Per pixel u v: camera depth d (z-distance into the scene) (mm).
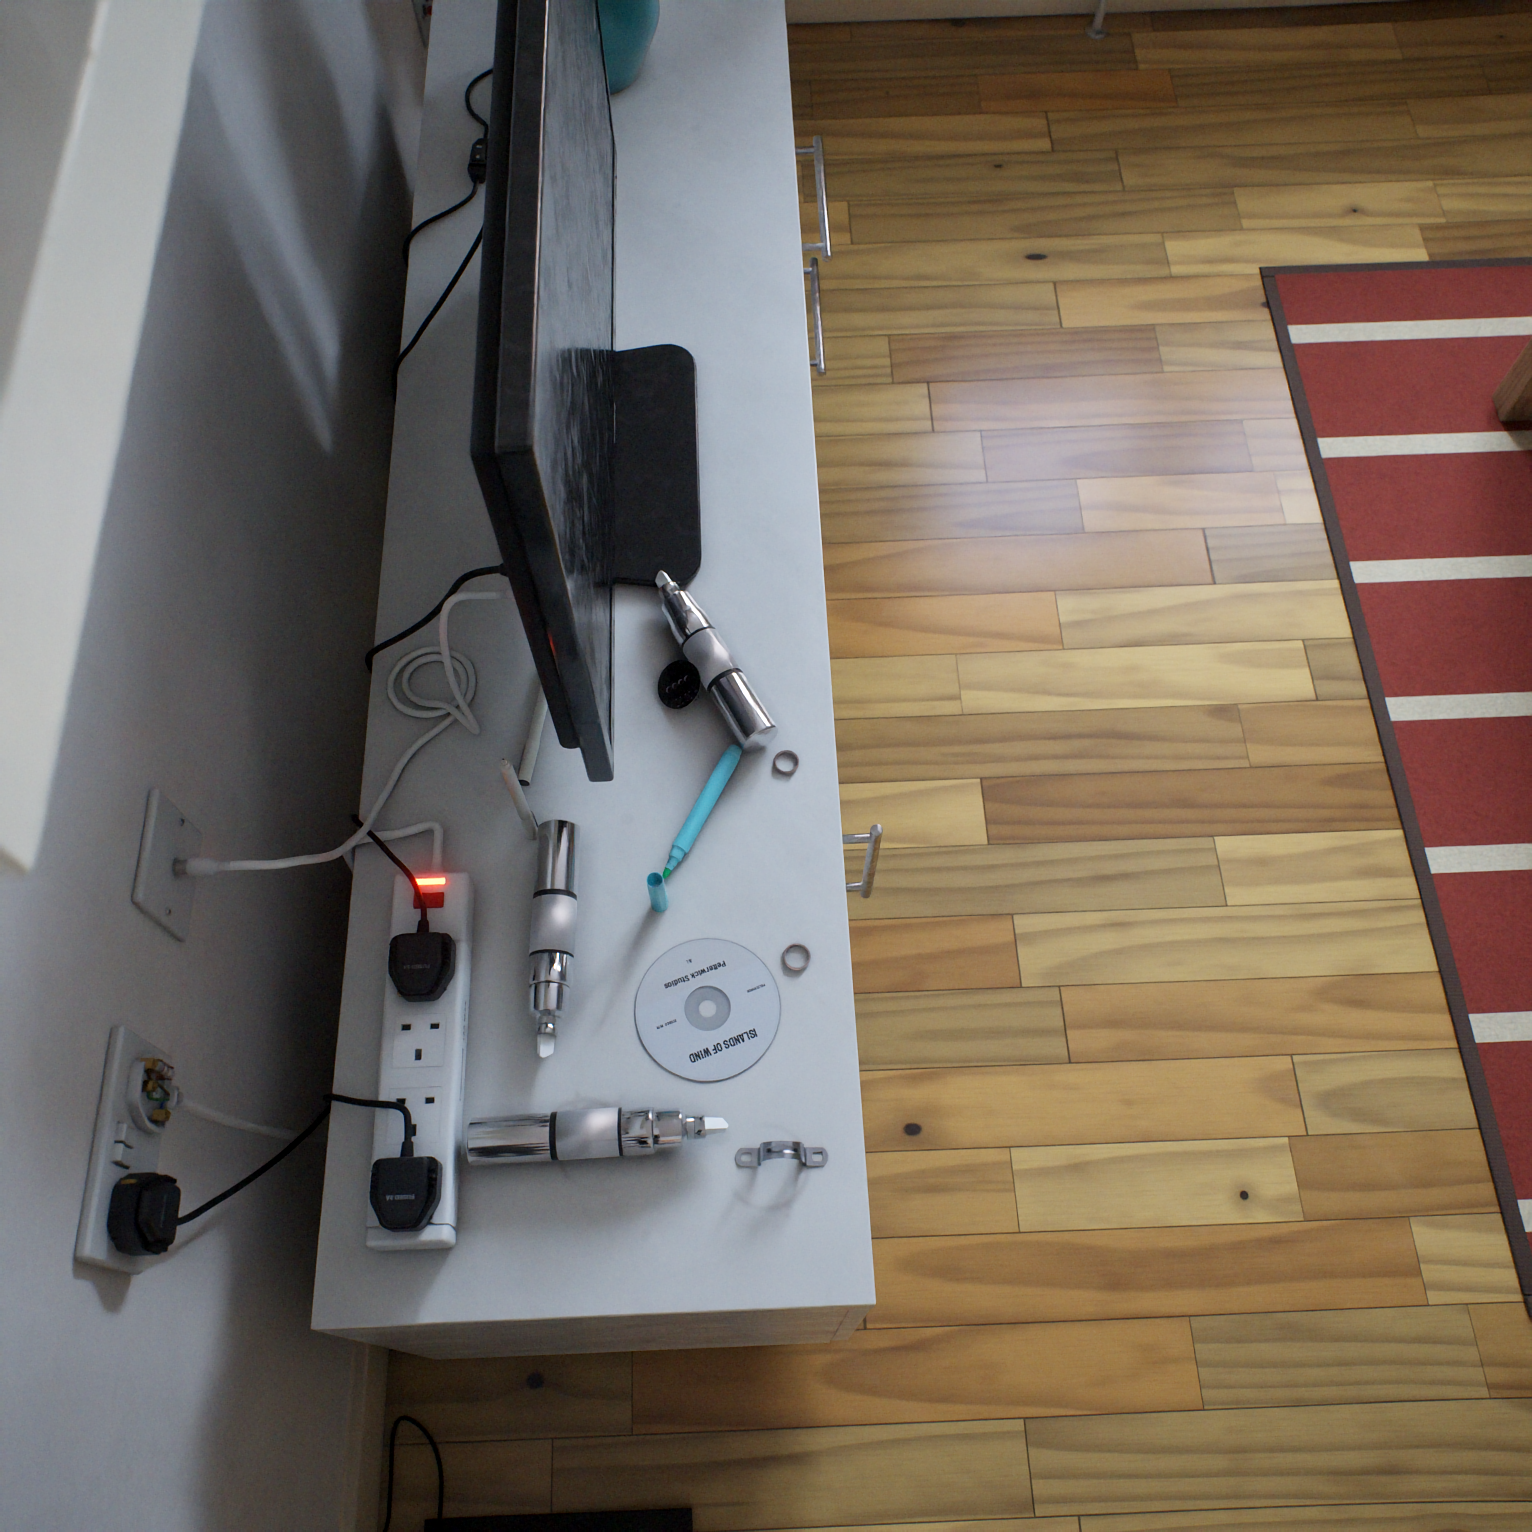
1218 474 1979
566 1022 1134
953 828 1748
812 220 2195
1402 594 1886
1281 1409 1463
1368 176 2227
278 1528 1179
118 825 932
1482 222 2182
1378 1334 1494
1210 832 1744
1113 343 2083
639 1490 1435
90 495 400
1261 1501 1427
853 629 1875
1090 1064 1620
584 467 1046
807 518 1347
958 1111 1597
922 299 2123
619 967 1154
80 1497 847
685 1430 1458
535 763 1235
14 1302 780
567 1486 1437
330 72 1510
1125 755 1790
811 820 1210
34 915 818
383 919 1174
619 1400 1471
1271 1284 1516
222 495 1145
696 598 1308
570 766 1234
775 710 1257
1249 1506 1425
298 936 1292
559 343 924
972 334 2093
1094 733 1804
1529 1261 1520
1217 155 2249
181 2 482
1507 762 1777
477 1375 1482
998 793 1769
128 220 432
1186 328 2094
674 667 1257
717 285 1475
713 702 1261
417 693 1267
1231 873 1720
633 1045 1126
